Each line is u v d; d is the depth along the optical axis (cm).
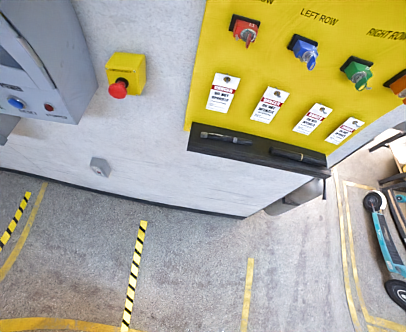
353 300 138.8
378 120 42.3
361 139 50.1
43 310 105.9
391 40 26.6
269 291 134.2
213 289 130.3
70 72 32.7
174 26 31.3
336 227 165.7
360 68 28.2
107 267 124.8
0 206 126.3
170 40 34.1
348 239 162.3
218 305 125.6
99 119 60.1
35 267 114.4
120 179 109.1
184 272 132.7
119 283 121.7
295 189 90.2
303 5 24.0
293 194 96.9
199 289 129.0
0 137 56.1
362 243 162.7
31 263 115.0
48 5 24.7
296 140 55.2
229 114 50.1
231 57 35.0
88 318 108.0
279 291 135.0
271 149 53.7
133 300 118.4
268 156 53.7
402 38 26.4
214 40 32.1
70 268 118.9
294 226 160.0
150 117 57.0
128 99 50.8
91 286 116.8
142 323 112.6
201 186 101.5
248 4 25.2
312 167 55.0
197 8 27.8
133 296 119.4
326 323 128.4
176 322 116.4
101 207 141.9
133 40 34.4
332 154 60.0
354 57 28.7
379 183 199.5
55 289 111.4
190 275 132.4
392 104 36.3
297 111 44.8
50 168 112.3
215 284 132.1
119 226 138.7
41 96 32.6
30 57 23.7
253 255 145.0
